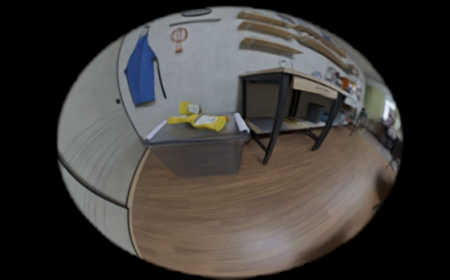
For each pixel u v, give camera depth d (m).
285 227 0.298
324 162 0.674
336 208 0.282
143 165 0.735
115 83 0.351
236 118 0.566
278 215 0.381
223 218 0.397
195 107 0.575
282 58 0.562
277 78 0.343
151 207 0.404
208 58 0.517
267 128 0.728
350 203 0.246
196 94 0.732
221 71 0.627
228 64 0.588
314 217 0.298
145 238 0.158
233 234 0.301
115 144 0.478
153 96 0.595
